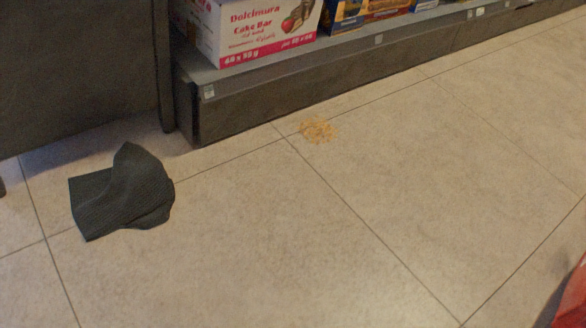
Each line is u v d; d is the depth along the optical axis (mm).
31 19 660
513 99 1381
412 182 1042
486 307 822
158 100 962
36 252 765
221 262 819
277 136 1088
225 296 770
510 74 1498
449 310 809
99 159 952
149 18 809
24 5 637
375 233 920
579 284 700
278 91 1058
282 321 752
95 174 916
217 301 761
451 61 1490
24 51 687
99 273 760
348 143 1107
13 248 761
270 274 816
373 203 978
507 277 880
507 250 932
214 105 950
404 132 1171
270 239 872
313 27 1040
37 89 750
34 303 696
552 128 1300
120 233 827
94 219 823
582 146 1259
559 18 2008
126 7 762
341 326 760
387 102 1257
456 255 905
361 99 1248
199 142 1005
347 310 784
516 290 859
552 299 852
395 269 861
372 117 1197
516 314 818
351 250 880
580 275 726
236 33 895
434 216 975
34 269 740
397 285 835
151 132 1036
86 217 825
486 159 1143
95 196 875
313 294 799
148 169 915
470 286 853
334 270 842
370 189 1007
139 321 710
